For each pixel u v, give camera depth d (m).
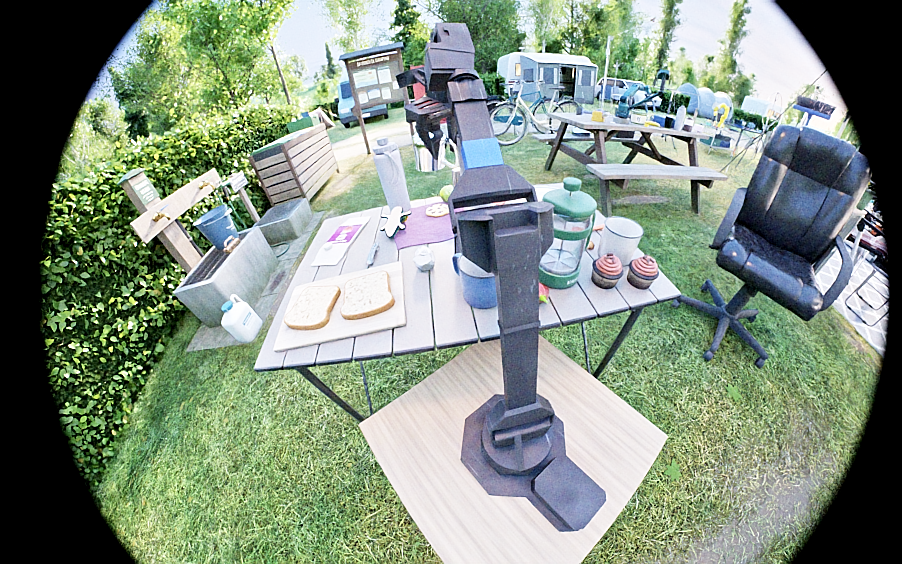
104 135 17.113
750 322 1.076
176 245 1.236
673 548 0.508
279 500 0.727
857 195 0.429
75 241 0.626
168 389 1.064
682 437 0.767
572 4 17.625
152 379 1.109
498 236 0.217
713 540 0.479
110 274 0.879
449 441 0.464
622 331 0.597
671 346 1.075
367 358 0.411
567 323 0.427
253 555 0.559
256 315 1.394
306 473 0.795
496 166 0.268
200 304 1.286
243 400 1.051
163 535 0.512
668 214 1.993
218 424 0.941
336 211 2.583
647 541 0.544
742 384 0.842
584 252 0.557
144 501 0.592
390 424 0.496
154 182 1.165
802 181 0.626
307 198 2.686
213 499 0.683
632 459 0.389
